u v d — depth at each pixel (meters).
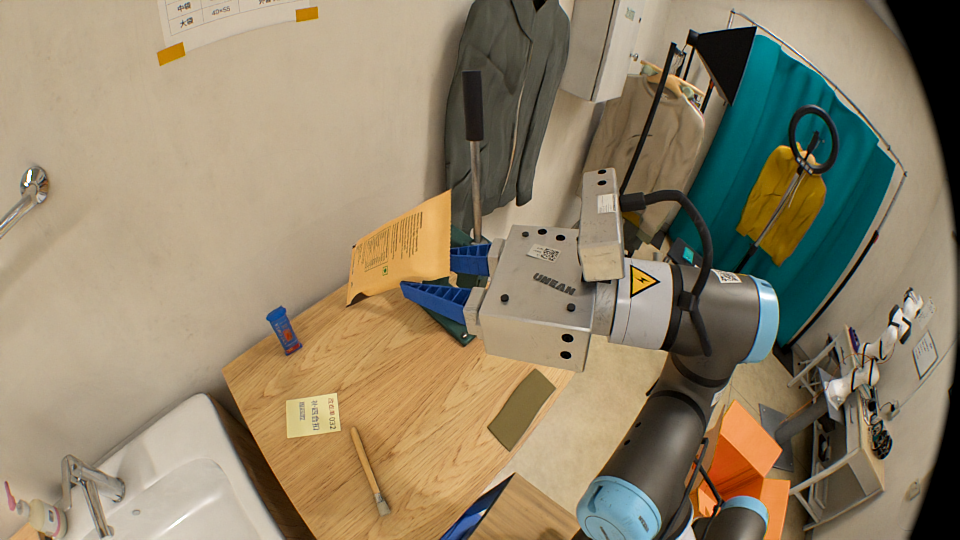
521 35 0.583
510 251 0.257
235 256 0.503
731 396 1.405
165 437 0.480
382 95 0.531
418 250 0.280
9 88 0.096
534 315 0.205
